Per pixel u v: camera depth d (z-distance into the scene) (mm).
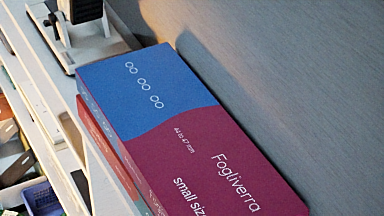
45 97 1875
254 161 1253
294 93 1146
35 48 1722
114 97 1394
